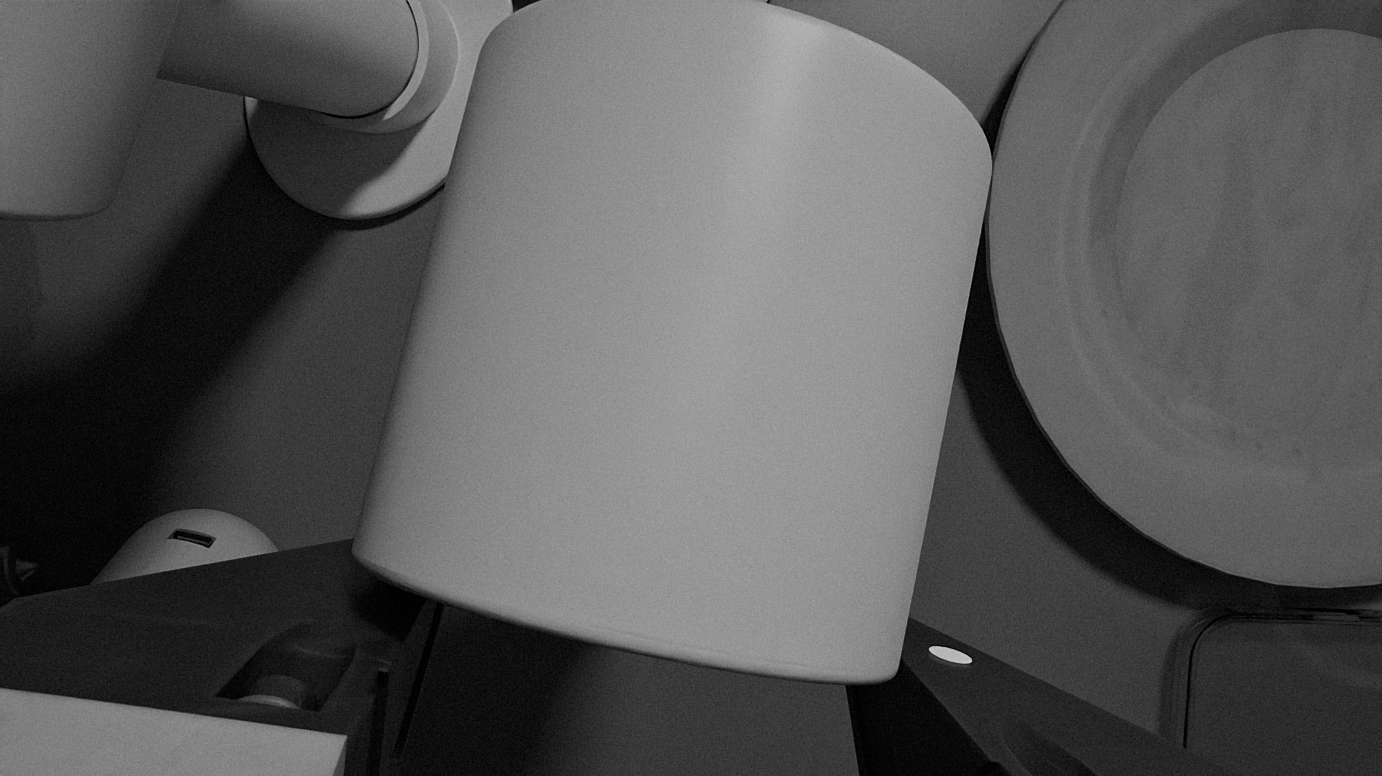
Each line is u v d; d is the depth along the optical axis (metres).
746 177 0.079
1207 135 0.245
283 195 0.242
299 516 0.248
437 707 0.253
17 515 0.246
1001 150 0.231
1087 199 0.236
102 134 0.107
